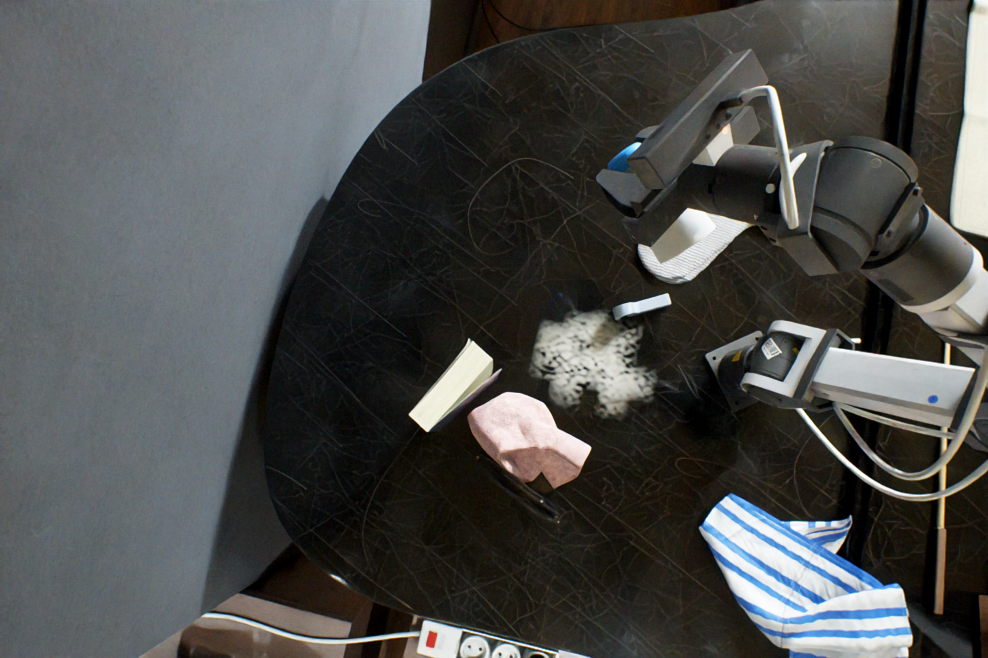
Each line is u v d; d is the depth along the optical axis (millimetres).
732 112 459
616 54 977
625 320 897
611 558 836
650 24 987
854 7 994
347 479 855
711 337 893
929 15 952
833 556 820
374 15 1069
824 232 389
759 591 819
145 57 520
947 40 957
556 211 928
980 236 896
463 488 853
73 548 573
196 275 685
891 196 387
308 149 920
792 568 827
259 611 1071
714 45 980
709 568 833
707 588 829
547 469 835
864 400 641
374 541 840
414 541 840
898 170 385
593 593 827
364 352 888
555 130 952
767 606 809
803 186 405
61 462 530
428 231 922
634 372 883
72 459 544
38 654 555
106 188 510
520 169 940
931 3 956
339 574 831
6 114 400
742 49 979
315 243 918
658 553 837
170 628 816
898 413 621
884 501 816
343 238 920
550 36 983
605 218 926
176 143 592
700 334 893
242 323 831
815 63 975
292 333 893
